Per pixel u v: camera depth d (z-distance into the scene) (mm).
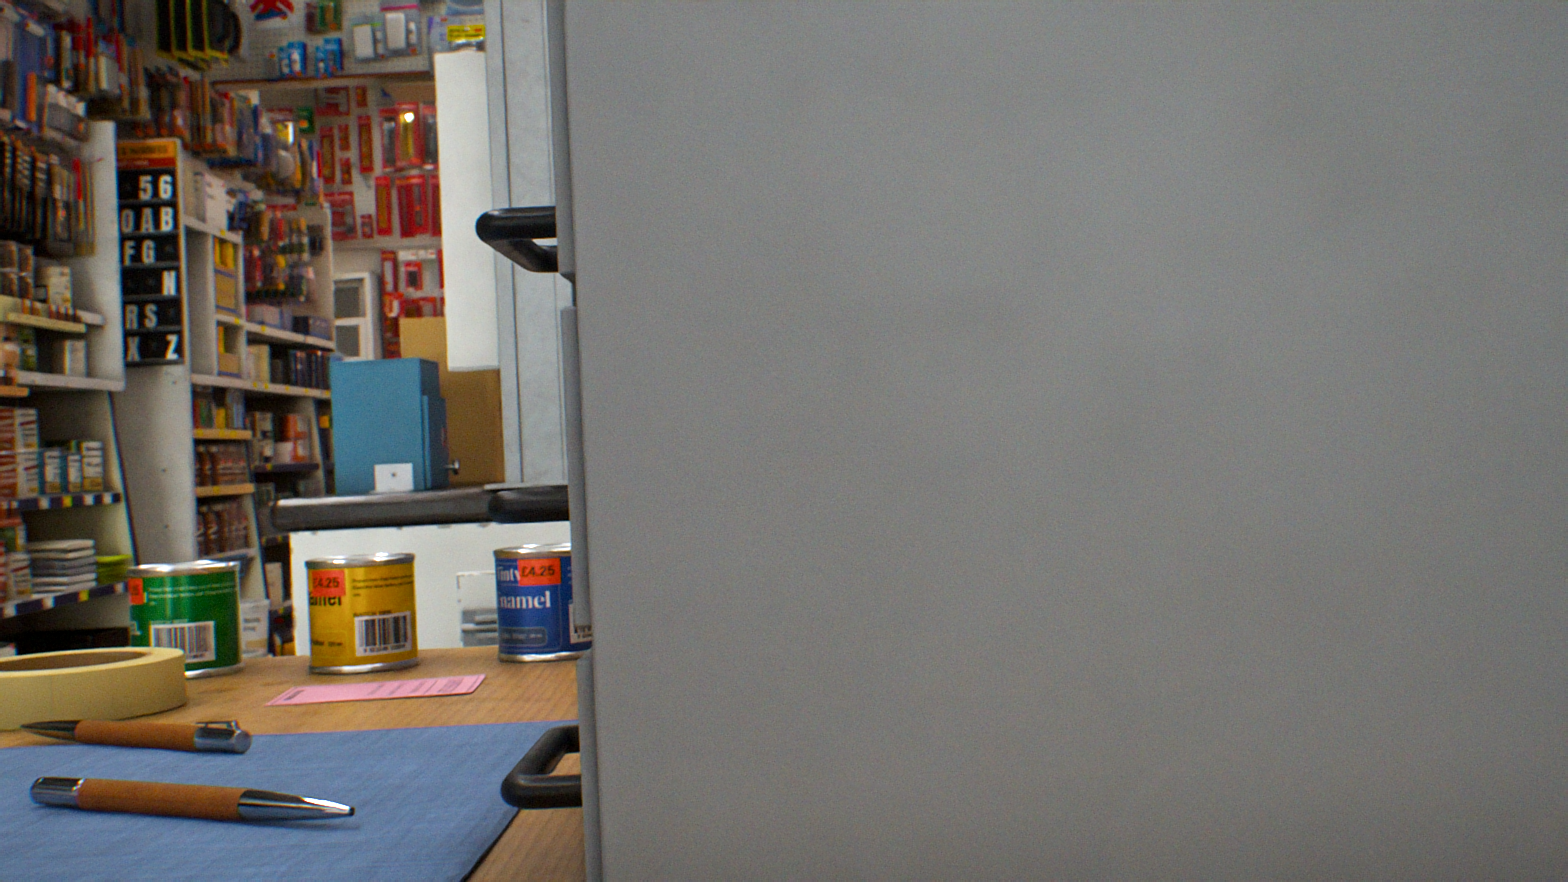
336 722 788
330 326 7898
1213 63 345
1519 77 345
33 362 4832
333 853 512
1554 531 344
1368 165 345
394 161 9255
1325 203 345
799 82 345
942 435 344
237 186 7568
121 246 5735
